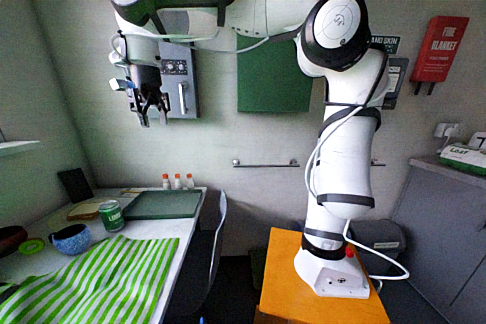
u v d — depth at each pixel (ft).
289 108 2.631
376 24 2.720
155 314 1.330
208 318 2.362
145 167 3.335
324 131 1.310
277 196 3.786
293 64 2.413
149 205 2.762
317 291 1.586
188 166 3.387
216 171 3.467
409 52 2.900
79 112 2.899
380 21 2.709
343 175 1.140
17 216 2.177
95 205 2.587
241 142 3.280
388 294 3.739
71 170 2.784
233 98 2.981
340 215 1.159
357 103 1.086
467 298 2.844
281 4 1.020
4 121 2.063
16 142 2.069
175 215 2.428
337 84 1.141
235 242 4.195
